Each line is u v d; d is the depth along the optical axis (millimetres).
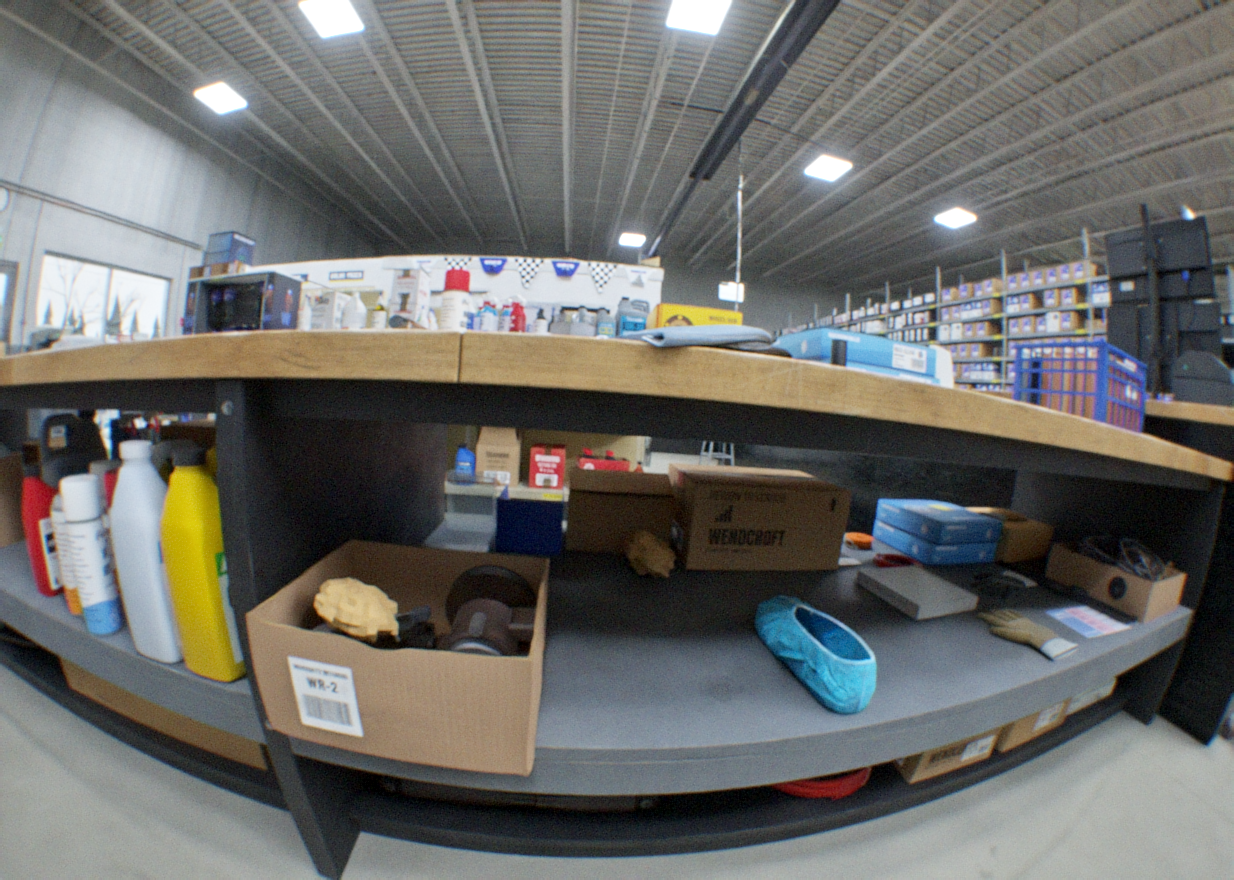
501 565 667
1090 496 1052
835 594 935
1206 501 580
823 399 418
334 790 553
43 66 1453
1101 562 804
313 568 530
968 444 487
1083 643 590
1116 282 1092
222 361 380
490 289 5927
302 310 2553
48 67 1529
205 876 399
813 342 924
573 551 1148
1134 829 358
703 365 408
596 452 3190
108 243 3599
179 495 418
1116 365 812
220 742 603
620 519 1147
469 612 573
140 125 3403
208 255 2488
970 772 662
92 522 431
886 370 888
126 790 474
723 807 686
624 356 403
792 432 472
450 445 3131
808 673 583
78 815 352
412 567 663
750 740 485
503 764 416
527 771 416
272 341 382
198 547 423
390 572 662
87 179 2891
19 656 543
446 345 394
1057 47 1882
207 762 577
